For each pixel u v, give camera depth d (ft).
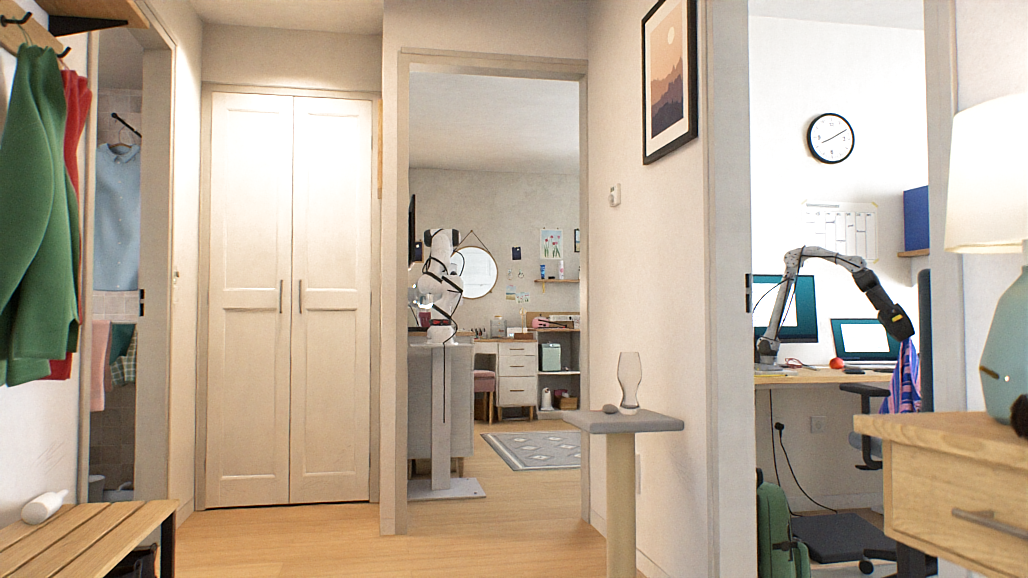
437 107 16.891
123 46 11.527
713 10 7.006
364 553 9.563
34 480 6.236
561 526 10.809
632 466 7.391
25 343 5.207
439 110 17.131
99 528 5.545
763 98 11.826
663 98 8.117
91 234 7.376
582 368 11.289
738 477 6.851
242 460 11.914
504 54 10.978
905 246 12.166
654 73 8.387
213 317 11.897
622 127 9.638
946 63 4.091
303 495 12.049
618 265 9.760
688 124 7.408
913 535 3.075
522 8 11.110
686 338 7.605
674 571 7.869
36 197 5.289
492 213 23.998
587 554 9.508
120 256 12.047
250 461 11.937
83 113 6.479
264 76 12.239
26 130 5.349
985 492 2.713
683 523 7.648
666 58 8.040
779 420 11.589
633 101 9.230
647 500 8.664
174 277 10.382
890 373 9.553
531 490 13.117
